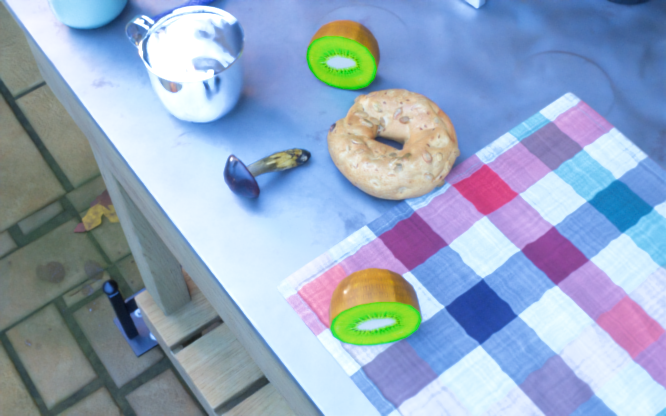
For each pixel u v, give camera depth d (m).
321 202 0.583
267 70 0.660
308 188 0.590
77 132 1.756
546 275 0.536
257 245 0.564
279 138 0.618
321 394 0.500
